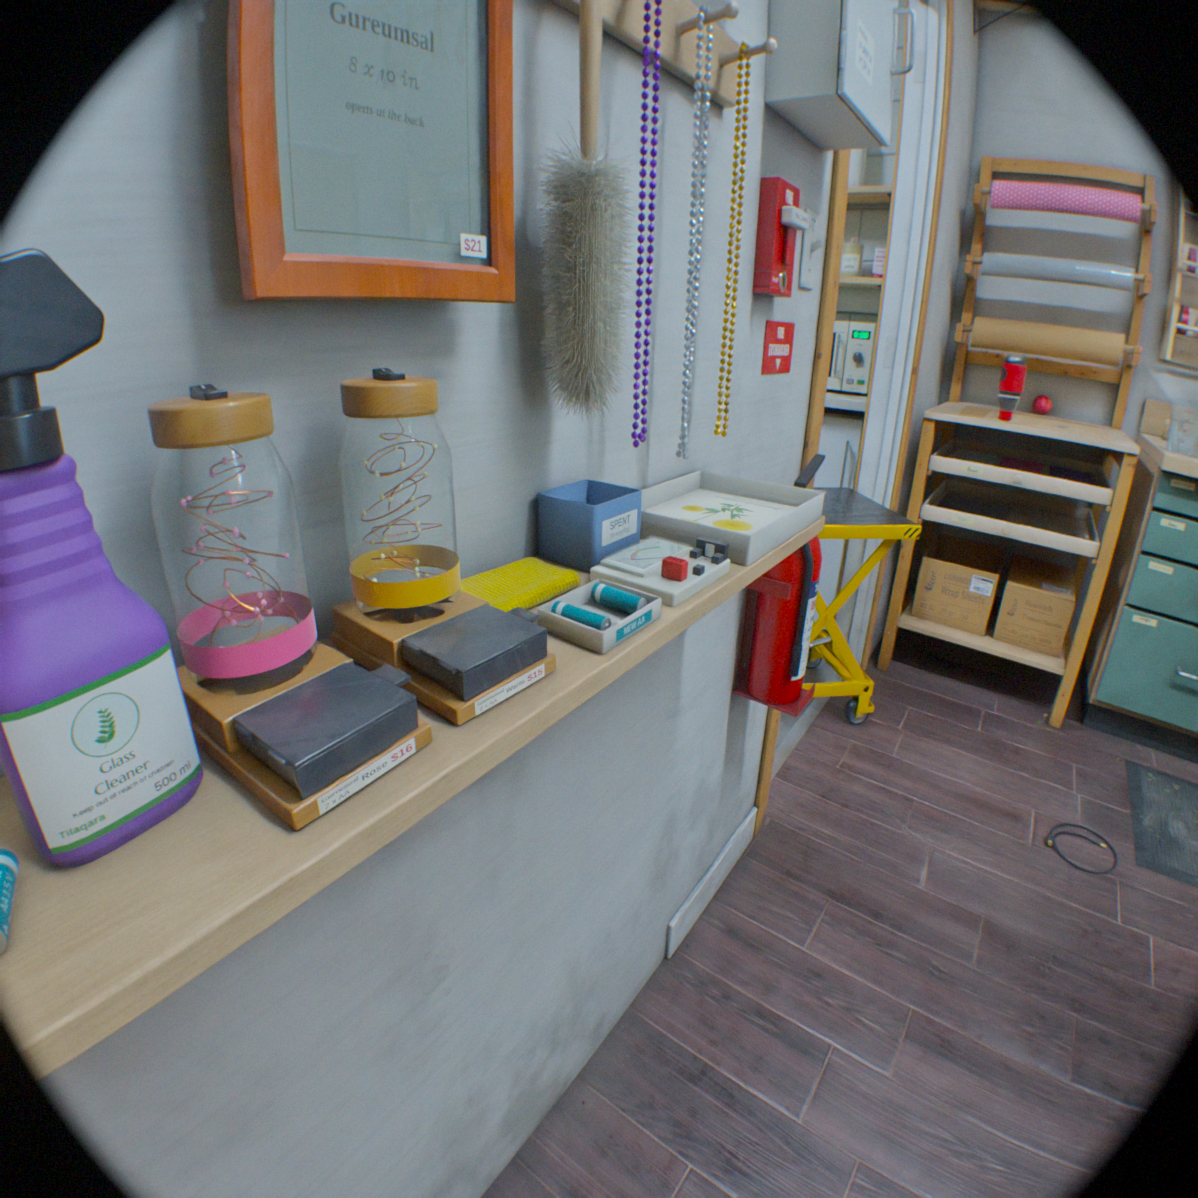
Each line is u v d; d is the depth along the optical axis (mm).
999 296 2300
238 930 238
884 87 851
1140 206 1727
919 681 2314
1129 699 1880
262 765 298
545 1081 944
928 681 2315
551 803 764
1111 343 1926
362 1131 607
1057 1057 1027
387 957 584
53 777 228
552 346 527
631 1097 1010
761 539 625
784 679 1132
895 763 1861
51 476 217
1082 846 1525
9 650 211
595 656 437
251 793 298
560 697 391
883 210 2466
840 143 937
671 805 1093
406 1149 679
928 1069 1037
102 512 313
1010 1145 897
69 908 225
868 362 2339
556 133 473
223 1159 463
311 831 278
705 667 1072
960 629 2251
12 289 186
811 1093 1014
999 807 1676
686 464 845
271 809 289
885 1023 1124
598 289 494
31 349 199
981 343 2203
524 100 477
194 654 307
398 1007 614
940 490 2457
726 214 779
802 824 1623
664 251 687
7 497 204
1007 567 2570
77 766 235
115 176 273
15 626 213
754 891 1422
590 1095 1011
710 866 1367
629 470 733
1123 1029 1053
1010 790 1741
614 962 1052
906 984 1198
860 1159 911
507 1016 799
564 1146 936
